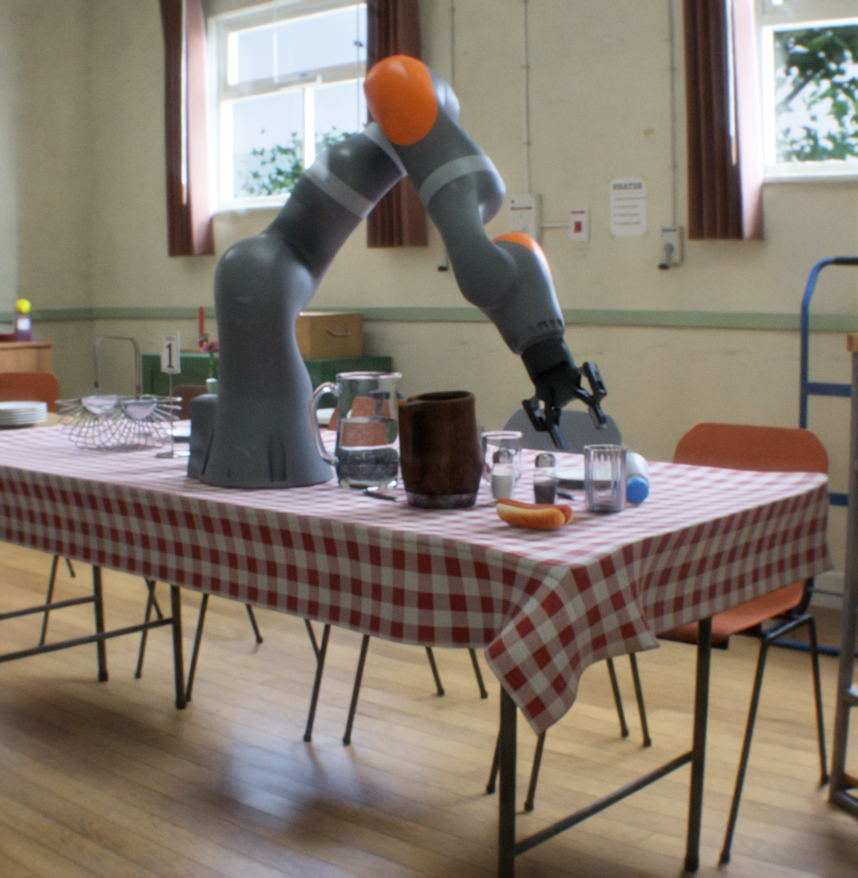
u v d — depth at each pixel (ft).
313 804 8.765
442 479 6.682
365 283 18.139
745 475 7.508
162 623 10.591
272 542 6.487
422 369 17.597
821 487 6.992
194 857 7.870
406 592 5.868
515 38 16.000
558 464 8.206
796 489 6.939
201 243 19.881
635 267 15.216
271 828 8.347
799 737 9.851
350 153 7.340
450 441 6.687
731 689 11.151
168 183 20.121
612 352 15.557
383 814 8.589
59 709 10.734
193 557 6.978
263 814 8.582
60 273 22.000
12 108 20.950
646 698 10.985
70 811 8.547
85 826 8.302
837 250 13.479
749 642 12.631
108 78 21.732
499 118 16.307
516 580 5.478
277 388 7.508
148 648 12.669
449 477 6.682
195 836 8.195
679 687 11.263
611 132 15.226
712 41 13.652
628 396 15.468
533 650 5.287
